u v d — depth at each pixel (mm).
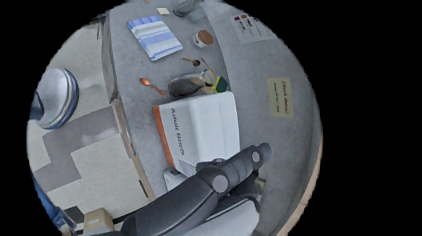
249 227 58
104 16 644
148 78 415
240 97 640
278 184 554
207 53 532
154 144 474
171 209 65
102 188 1200
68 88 677
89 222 927
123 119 498
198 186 78
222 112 298
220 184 81
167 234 54
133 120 417
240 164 92
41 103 517
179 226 57
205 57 529
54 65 640
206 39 431
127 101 394
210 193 75
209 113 274
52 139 826
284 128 460
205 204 68
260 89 509
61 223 163
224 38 520
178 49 427
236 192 95
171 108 325
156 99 447
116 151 1243
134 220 66
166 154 483
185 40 455
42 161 754
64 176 937
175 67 460
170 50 408
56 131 847
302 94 302
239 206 69
